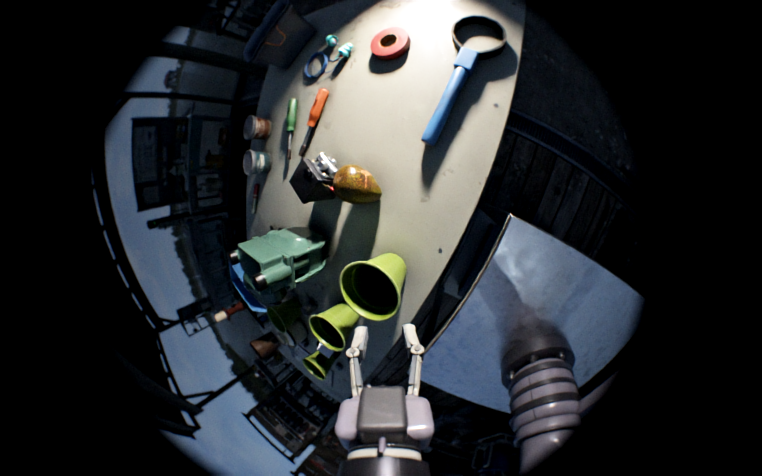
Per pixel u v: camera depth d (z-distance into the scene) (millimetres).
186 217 1798
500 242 284
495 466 624
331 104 347
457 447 1594
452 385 411
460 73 190
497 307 308
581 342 192
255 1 822
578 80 340
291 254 311
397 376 1699
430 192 299
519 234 261
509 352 298
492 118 210
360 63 283
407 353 134
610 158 380
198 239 1982
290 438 1557
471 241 838
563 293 222
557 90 465
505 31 118
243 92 1941
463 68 185
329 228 440
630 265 368
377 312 306
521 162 751
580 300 198
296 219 499
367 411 55
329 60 313
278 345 907
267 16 214
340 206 405
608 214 469
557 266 226
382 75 273
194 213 1958
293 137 430
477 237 817
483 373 351
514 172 791
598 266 168
